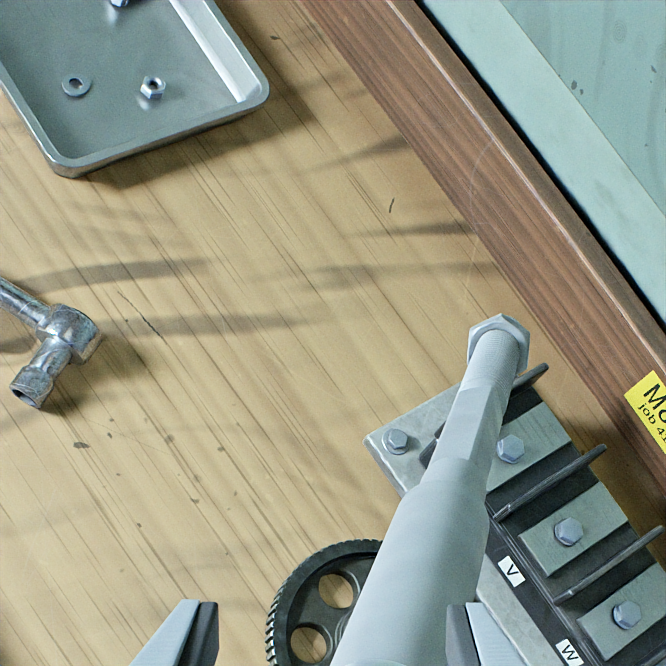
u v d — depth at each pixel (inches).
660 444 30.12
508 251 30.53
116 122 28.44
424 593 6.95
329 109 30.68
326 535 27.80
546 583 27.57
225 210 28.95
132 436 26.82
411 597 6.87
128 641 25.71
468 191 30.41
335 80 30.97
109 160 27.28
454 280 30.64
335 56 31.17
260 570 27.07
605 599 27.81
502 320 13.51
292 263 29.21
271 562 27.20
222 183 29.11
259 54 30.39
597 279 28.74
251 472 27.56
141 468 26.71
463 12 28.74
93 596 25.68
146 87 28.58
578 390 31.08
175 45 29.52
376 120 31.08
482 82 29.61
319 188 29.98
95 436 26.53
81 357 25.90
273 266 29.01
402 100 30.36
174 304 27.91
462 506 8.31
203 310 28.12
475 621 5.10
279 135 29.98
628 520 30.63
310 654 26.99
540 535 27.63
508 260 30.71
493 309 30.82
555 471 28.36
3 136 27.48
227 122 29.33
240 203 29.13
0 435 25.82
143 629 25.88
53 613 25.31
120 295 27.52
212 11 29.07
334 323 29.19
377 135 30.97
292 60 30.68
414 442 28.67
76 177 27.71
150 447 26.90
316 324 29.02
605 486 30.64
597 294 28.99
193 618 5.10
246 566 26.98
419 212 30.80
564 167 29.17
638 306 28.87
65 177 27.62
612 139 26.51
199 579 26.55
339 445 28.45
